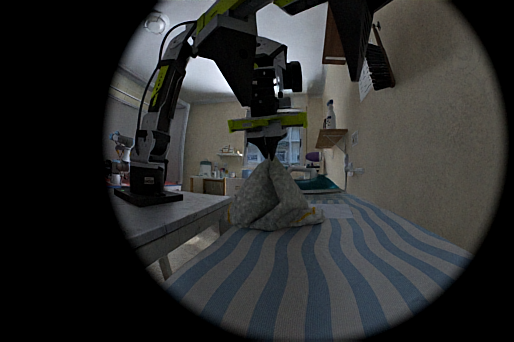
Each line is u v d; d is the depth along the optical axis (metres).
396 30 0.382
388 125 0.512
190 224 0.237
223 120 3.210
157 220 0.170
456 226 0.194
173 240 0.178
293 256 0.191
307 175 1.149
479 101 0.159
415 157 0.358
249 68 0.115
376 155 0.619
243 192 0.325
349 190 1.043
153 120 0.272
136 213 0.164
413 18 0.287
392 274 0.128
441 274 0.098
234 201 0.317
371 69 0.455
